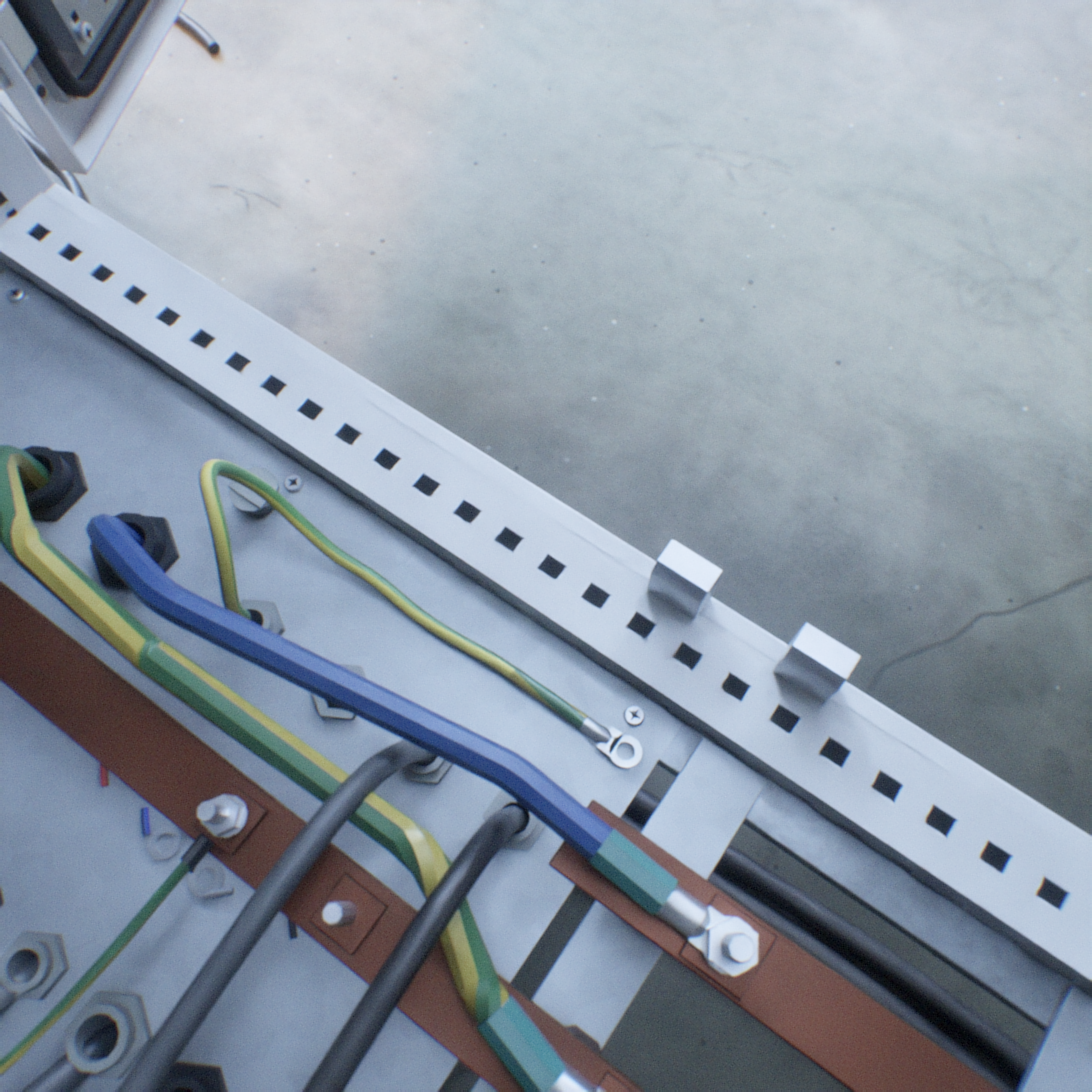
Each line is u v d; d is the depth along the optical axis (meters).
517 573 0.437
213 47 0.897
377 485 0.456
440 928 0.311
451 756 0.350
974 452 0.725
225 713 0.349
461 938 0.324
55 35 0.541
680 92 0.873
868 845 0.410
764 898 0.606
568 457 0.730
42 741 0.430
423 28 0.911
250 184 0.841
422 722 0.352
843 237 0.806
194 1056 0.380
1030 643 0.666
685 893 0.342
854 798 0.396
